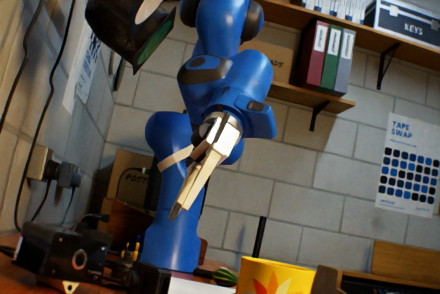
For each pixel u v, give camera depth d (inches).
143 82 126.05
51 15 47.87
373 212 129.42
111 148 123.16
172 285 39.20
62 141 68.82
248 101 38.17
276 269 22.85
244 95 38.53
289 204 126.94
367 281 113.62
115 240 60.36
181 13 54.74
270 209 126.19
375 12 124.12
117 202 60.93
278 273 22.82
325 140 130.08
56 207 74.45
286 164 128.08
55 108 59.63
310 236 126.65
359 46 133.95
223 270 47.23
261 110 37.31
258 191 126.38
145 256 52.75
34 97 48.82
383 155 131.55
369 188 130.06
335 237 127.41
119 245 60.35
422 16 125.51
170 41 128.15
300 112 130.14
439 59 128.33
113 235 54.64
